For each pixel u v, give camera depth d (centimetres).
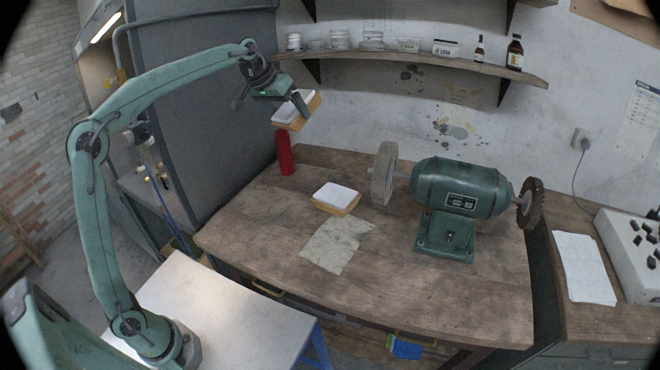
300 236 69.6
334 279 57.5
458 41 66.9
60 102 157.6
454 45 61.8
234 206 81.7
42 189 153.2
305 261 62.3
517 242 60.4
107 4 32.3
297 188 88.4
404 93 86.2
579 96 54.3
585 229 56.2
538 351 42.2
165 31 46.1
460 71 72.6
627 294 31.7
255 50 41.9
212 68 36.5
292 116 58.1
